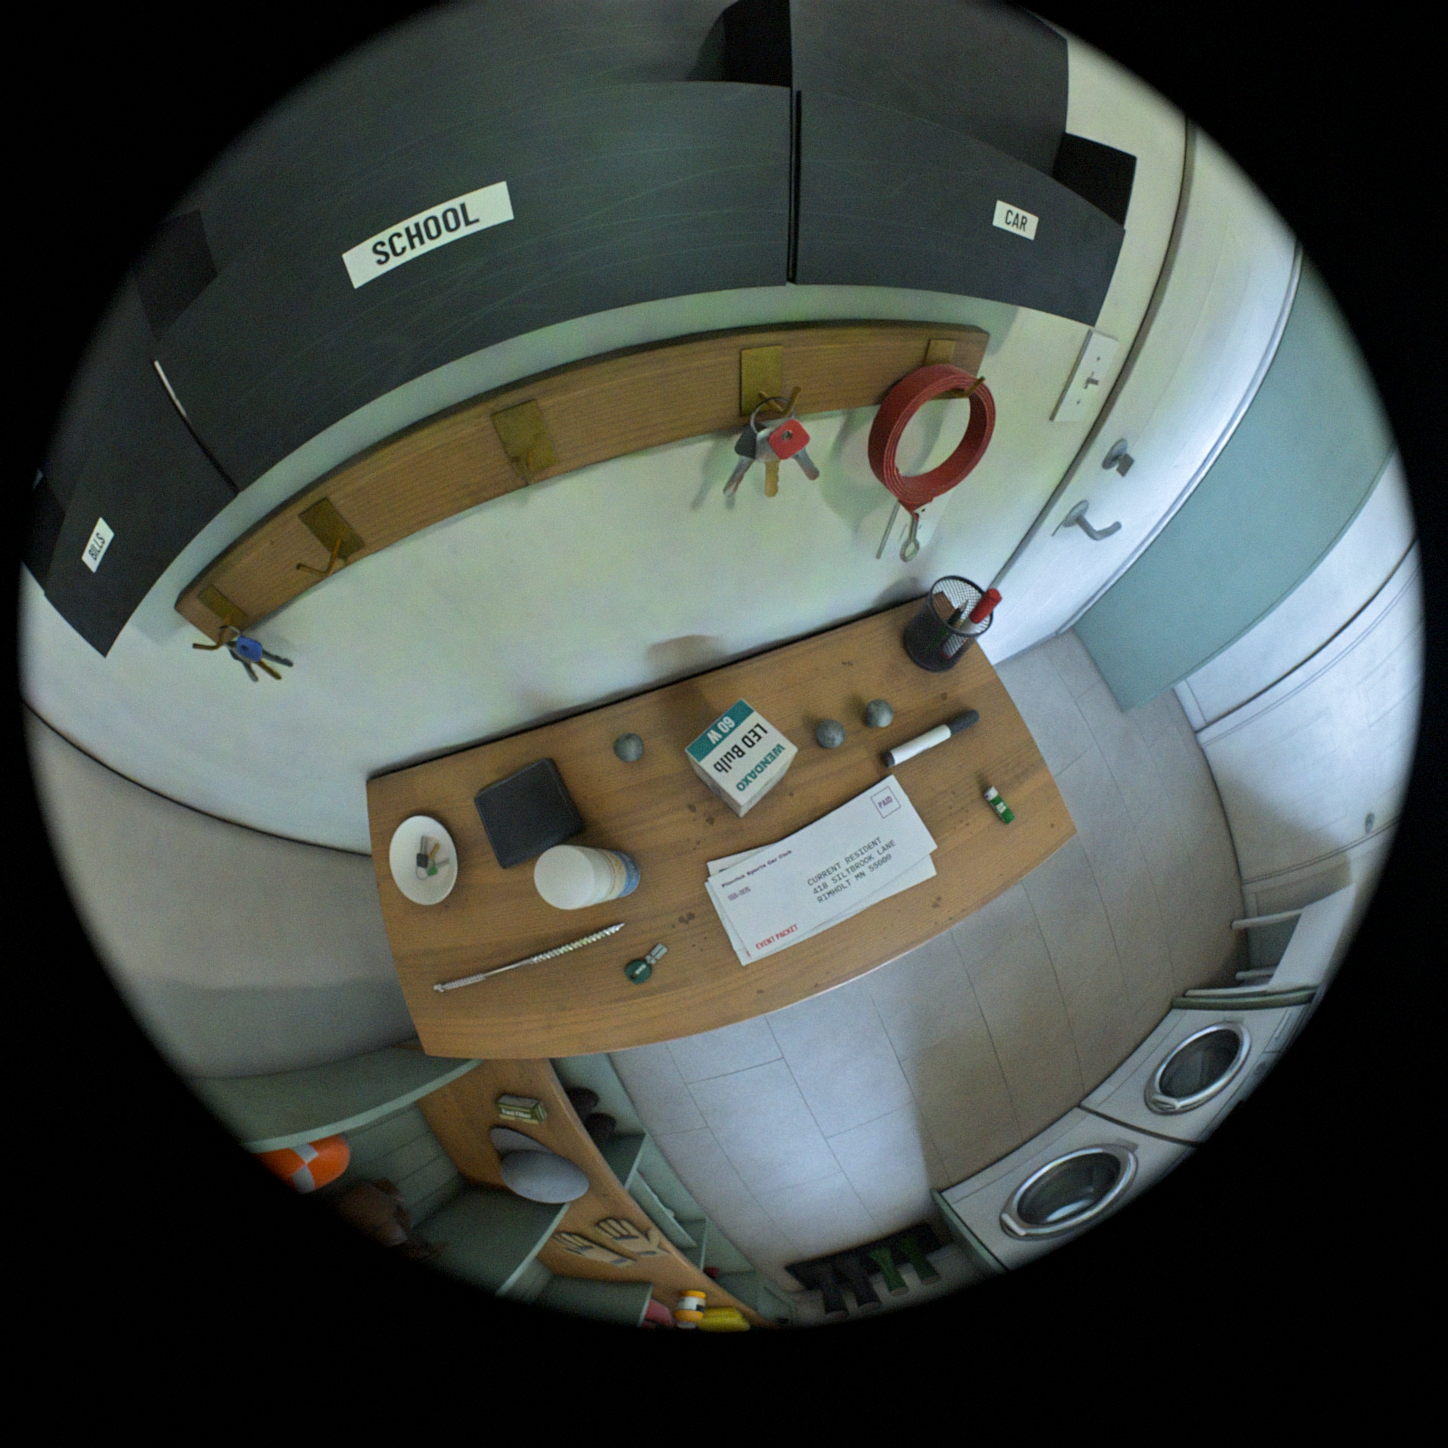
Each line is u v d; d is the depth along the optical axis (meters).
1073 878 0.994
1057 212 0.089
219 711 0.230
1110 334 0.230
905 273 0.126
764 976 0.339
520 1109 0.413
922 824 0.401
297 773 0.381
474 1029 0.289
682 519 0.307
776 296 0.181
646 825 0.423
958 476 0.286
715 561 0.362
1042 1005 0.776
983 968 0.899
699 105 0.056
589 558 0.305
